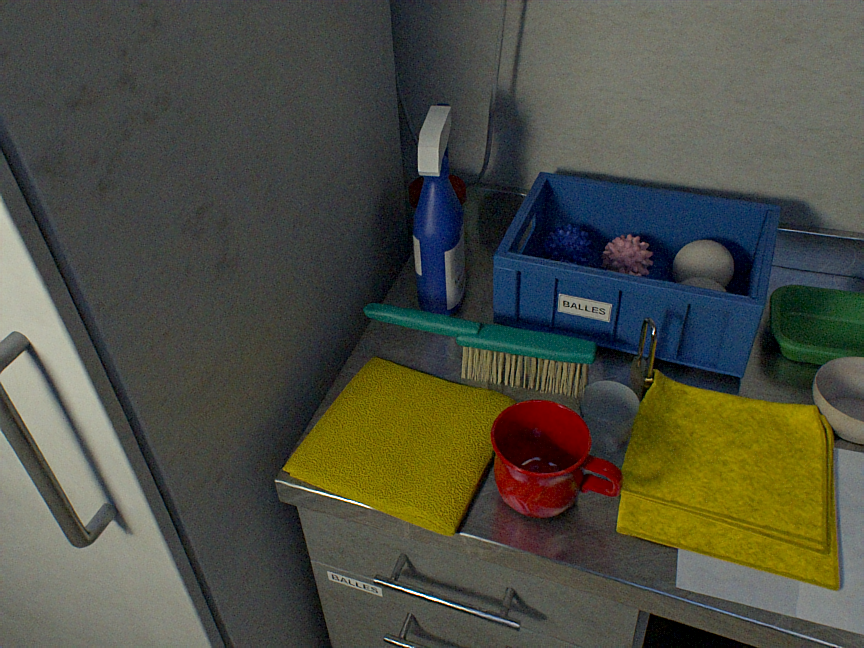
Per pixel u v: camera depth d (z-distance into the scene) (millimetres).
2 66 509
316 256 974
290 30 819
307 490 876
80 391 652
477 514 837
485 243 1187
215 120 726
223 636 966
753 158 1036
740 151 1036
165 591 863
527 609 918
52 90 548
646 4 962
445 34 1072
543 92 1075
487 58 1073
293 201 892
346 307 1093
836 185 1023
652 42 987
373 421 927
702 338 939
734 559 780
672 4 952
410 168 1231
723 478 844
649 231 1080
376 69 1037
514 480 787
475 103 1121
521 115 1108
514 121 1117
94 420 675
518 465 866
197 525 834
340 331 1090
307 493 879
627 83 1029
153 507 757
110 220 622
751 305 874
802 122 988
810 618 740
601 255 1070
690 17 955
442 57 1095
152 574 845
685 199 1031
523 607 919
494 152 1160
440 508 821
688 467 856
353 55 966
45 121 547
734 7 933
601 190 1068
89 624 1013
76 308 612
